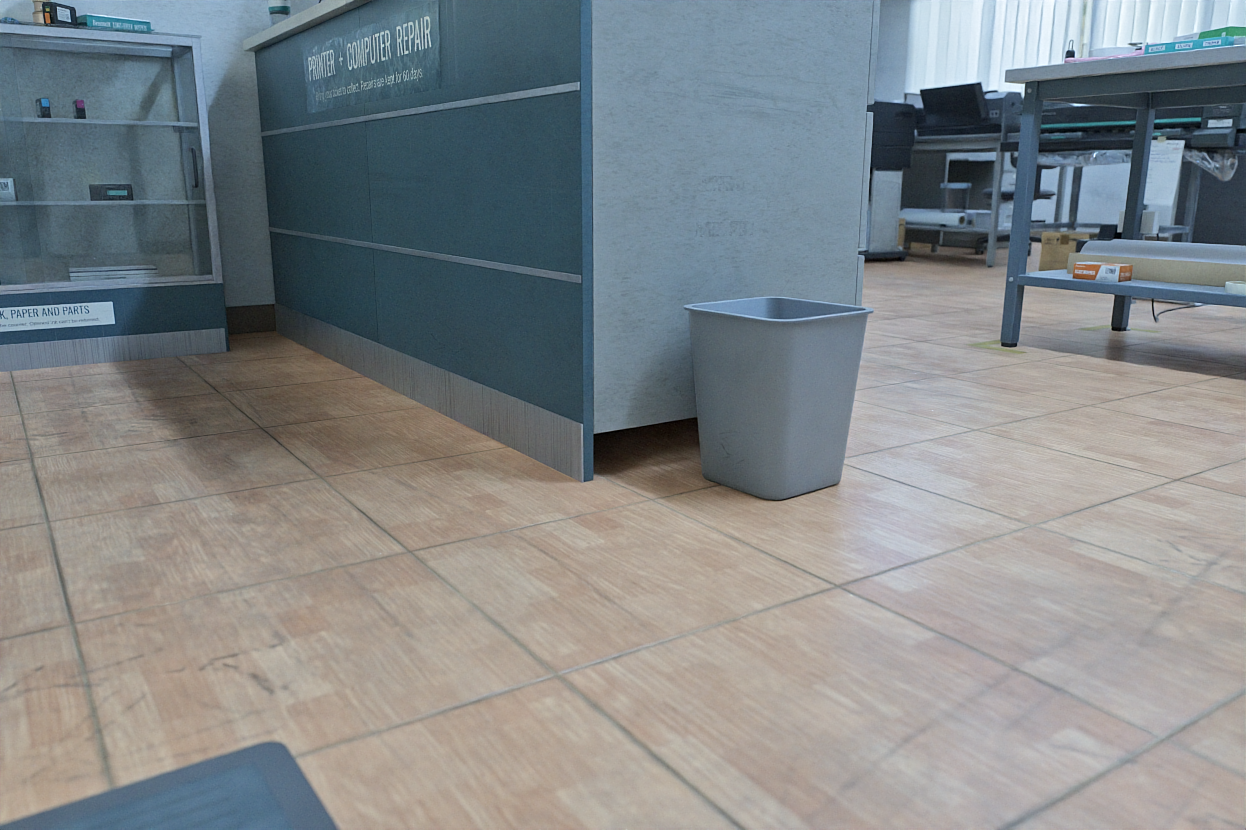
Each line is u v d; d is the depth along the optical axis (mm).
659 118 1542
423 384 2135
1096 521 1425
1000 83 8190
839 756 841
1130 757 840
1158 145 4569
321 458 1738
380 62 2107
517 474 1646
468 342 1915
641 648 1034
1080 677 976
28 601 1146
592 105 1472
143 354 2690
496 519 1427
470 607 1133
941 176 6673
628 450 1794
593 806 773
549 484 1592
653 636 1062
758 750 849
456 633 1068
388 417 2040
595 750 849
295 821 749
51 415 2050
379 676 975
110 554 1290
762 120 1659
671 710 913
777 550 1310
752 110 1642
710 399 1559
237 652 1023
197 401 2183
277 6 2885
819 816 761
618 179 1523
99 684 958
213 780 797
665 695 940
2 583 1197
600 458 1742
